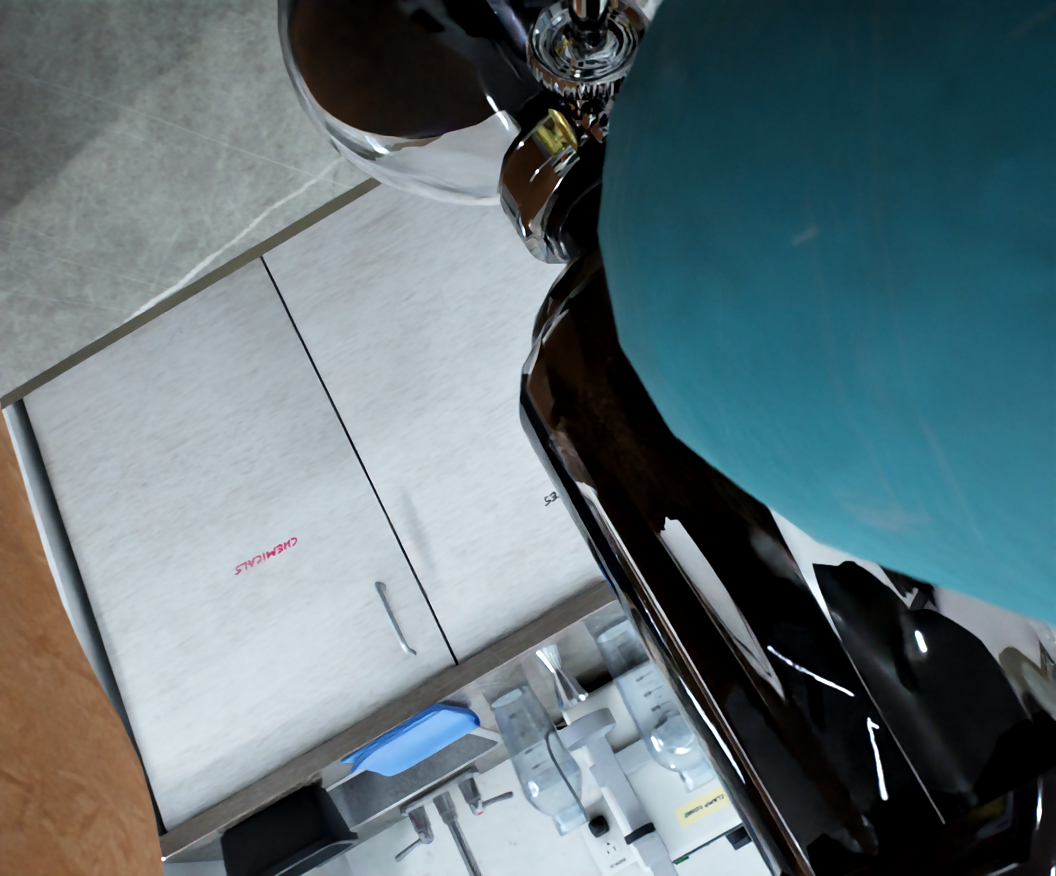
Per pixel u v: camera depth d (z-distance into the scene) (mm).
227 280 1685
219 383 1624
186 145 417
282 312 1640
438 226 1625
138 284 470
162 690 1477
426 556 1450
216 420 1603
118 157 407
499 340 1534
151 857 295
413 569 1469
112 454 1627
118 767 300
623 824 1627
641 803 1630
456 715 1421
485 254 1588
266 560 1505
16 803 207
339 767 1401
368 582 1457
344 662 1427
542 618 1362
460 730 1456
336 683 1420
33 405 1694
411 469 1499
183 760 1436
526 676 1472
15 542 308
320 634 1449
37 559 340
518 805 1939
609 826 1885
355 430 1541
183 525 1556
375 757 1402
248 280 1676
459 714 1424
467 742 1801
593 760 1667
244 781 1406
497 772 1967
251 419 1589
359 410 1551
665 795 1625
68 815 228
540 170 220
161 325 1686
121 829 261
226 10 375
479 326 1550
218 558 1525
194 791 1417
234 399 1608
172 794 1423
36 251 427
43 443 1664
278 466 1551
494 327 1543
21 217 409
